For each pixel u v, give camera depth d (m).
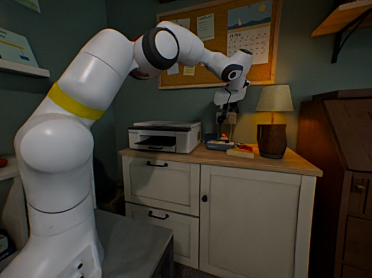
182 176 0.832
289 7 0.960
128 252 0.422
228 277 0.823
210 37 1.112
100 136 1.355
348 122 0.670
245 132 1.141
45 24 0.955
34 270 0.294
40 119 0.255
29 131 0.232
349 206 0.611
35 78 0.912
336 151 0.644
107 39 0.350
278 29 0.974
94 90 0.331
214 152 0.894
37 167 0.241
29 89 0.888
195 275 0.912
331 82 0.946
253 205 0.734
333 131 0.674
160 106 1.330
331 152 0.674
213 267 0.844
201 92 1.202
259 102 0.945
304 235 0.678
